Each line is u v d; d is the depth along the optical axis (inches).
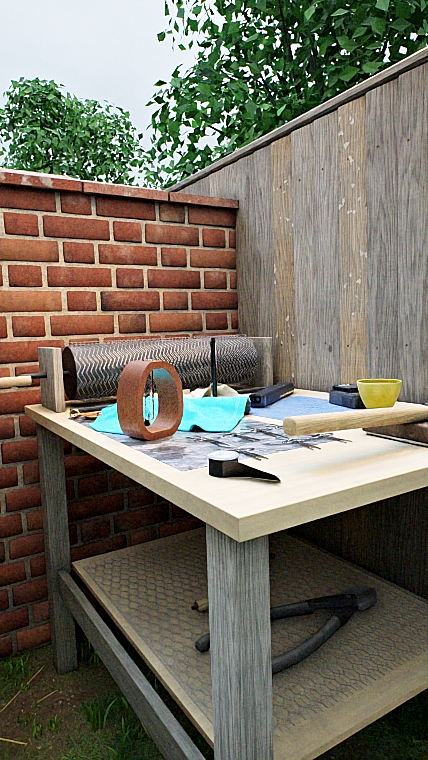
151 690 38.90
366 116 53.89
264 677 26.47
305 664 40.36
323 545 65.29
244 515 22.65
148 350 59.09
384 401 46.08
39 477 63.51
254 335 74.29
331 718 34.76
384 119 52.22
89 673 60.21
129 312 68.36
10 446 61.41
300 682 38.35
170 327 71.50
